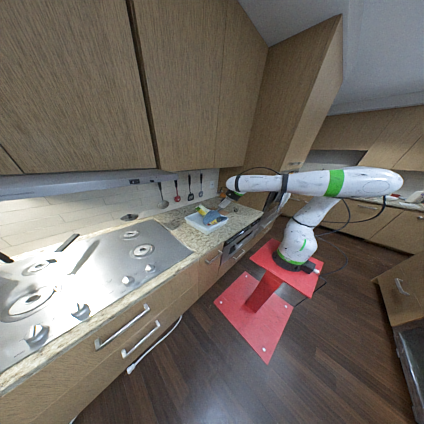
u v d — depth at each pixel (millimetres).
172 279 614
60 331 376
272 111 884
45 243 684
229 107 774
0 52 277
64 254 644
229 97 741
